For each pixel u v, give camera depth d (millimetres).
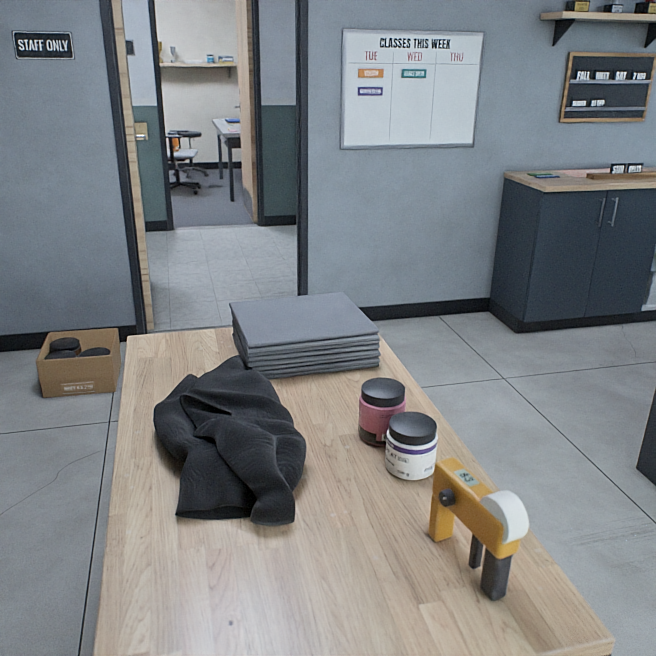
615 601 1963
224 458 1139
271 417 1321
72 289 3470
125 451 1276
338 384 1546
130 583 961
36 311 3470
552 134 3789
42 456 2617
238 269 4893
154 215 5823
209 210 6683
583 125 3814
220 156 8199
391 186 3676
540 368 3417
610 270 3740
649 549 2172
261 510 1055
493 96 3612
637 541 2207
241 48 5986
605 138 3883
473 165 3746
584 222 3570
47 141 3159
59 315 3508
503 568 913
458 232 3893
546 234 3541
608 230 3628
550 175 3657
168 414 1301
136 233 3467
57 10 2956
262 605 926
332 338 1573
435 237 3869
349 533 1068
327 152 3511
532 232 3568
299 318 1654
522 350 3622
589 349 3647
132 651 853
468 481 958
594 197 3523
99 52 3062
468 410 3003
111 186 3312
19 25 2943
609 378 3322
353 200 3654
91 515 2291
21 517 2276
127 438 1319
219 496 1102
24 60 3002
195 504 1089
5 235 3282
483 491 937
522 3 3449
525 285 3686
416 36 3372
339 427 1369
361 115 3465
